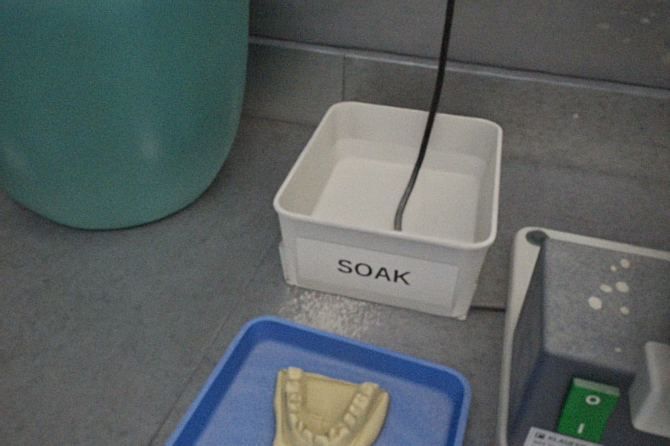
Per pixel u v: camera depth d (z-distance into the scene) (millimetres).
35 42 365
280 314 451
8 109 397
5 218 543
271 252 512
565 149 626
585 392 280
